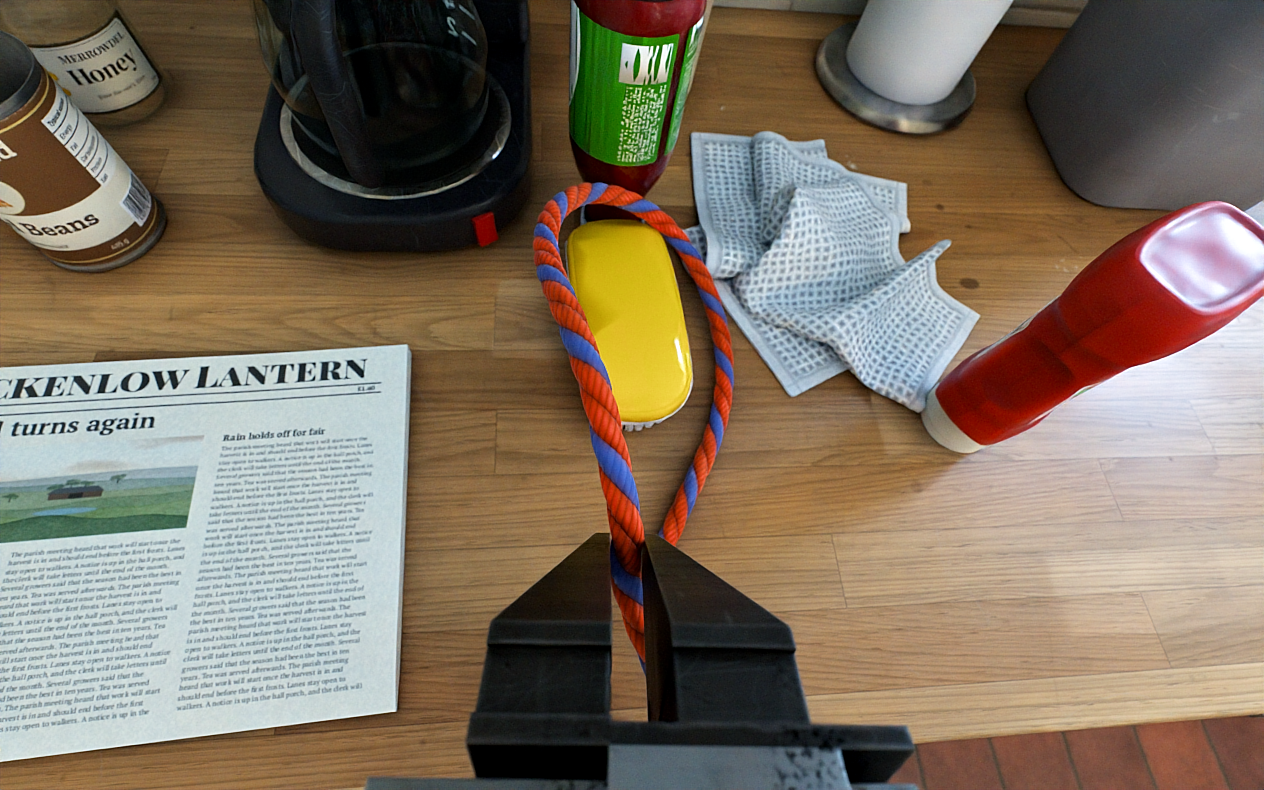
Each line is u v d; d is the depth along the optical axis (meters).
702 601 0.132
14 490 0.296
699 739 0.099
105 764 0.260
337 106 0.269
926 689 0.306
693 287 0.403
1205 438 0.391
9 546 0.285
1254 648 0.333
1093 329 0.239
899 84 0.477
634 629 0.203
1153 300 0.220
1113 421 0.389
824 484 0.350
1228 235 0.235
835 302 0.398
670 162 0.452
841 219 0.410
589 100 0.300
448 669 0.289
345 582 0.293
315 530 0.302
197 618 0.279
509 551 0.316
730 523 0.334
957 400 0.320
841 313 0.365
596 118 0.306
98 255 0.353
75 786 0.256
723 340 0.371
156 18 0.464
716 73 0.502
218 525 0.298
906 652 0.313
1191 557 0.353
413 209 0.358
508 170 0.379
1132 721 0.310
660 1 0.252
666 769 0.095
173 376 0.329
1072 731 1.160
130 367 0.329
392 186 0.361
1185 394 0.405
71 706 0.260
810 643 0.311
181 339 0.350
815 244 0.377
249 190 0.402
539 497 0.330
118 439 0.311
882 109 0.484
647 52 0.269
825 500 0.346
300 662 0.276
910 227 0.447
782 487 0.347
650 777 0.094
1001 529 0.349
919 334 0.395
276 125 0.376
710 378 0.374
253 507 0.304
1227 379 0.414
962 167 0.481
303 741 0.271
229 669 0.272
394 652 0.282
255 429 0.321
